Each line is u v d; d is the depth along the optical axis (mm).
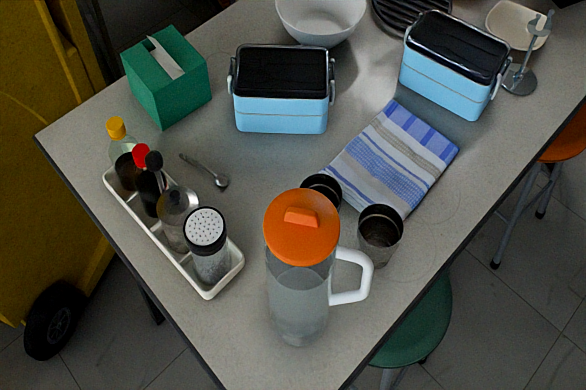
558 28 1171
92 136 1010
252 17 1196
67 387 1524
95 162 977
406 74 1055
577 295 1669
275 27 1177
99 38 2287
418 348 1090
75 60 1281
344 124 1024
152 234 867
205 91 1034
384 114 1007
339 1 1167
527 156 980
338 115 1036
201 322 811
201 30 1173
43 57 1198
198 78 1000
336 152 987
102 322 1628
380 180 933
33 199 1323
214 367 774
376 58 1122
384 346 1089
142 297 1672
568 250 1755
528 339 1594
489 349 1578
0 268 1278
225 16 1198
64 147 996
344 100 1058
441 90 1021
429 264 862
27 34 1135
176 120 1025
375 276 851
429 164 951
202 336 799
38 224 1367
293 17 1159
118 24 2377
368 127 990
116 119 844
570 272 1712
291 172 963
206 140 1004
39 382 1532
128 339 1599
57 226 1445
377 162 955
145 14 2413
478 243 1771
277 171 964
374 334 800
